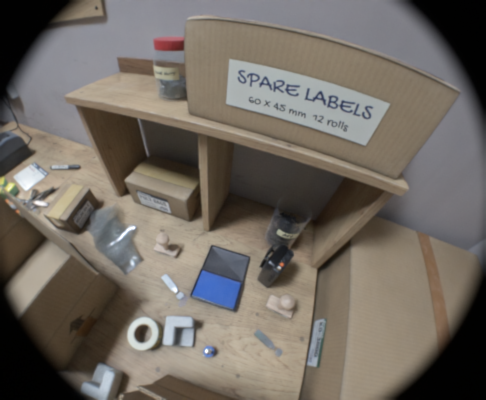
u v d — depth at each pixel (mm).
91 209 545
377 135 230
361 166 269
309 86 221
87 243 488
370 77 189
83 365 299
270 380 336
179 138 599
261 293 465
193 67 253
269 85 237
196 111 303
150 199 555
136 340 332
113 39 421
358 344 296
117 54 450
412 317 330
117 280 437
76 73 530
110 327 364
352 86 204
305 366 396
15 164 633
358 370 265
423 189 440
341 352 299
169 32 381
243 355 367
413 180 436
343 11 268
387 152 239
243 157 572
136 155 627
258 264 517
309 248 568
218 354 363
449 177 390
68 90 594
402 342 295
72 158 714
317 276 579
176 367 335
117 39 419
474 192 381
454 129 319
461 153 342
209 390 314
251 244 557
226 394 312
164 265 483
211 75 253
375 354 282
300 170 539
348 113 225
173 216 590
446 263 428
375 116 214
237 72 238
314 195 585
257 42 206
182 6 335
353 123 231
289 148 278
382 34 270
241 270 498
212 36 216
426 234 492
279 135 283
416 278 395
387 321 325
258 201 687
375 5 243
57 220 449
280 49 204
